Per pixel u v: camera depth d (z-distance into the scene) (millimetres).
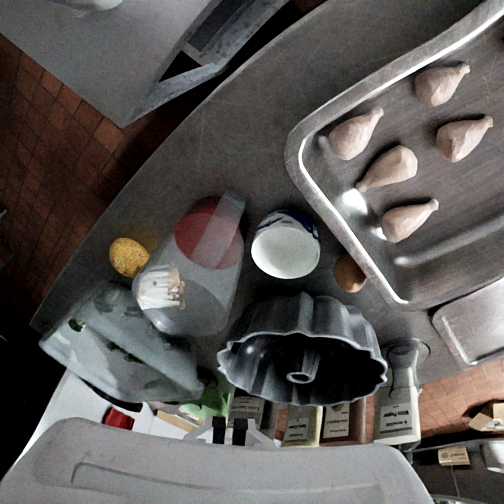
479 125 209
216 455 129
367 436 3635
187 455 125
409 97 227
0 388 4743
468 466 3126
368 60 216
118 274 504
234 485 107
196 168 330
